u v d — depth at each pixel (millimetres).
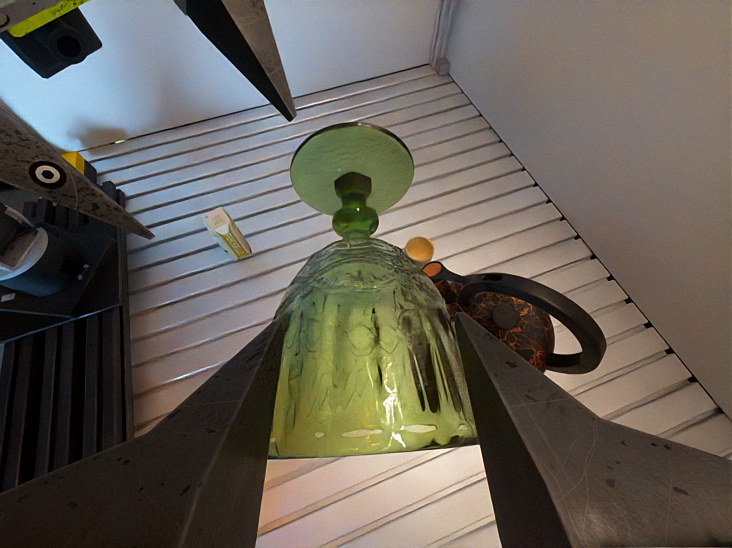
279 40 662
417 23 731
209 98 710
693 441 437
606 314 519
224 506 60
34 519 51
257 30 127
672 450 54
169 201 641
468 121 728
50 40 145
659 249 462
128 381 476
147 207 635
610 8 423
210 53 638
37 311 474
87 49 159
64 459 406
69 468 58
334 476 426
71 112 641
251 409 75
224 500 60
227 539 61
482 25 646
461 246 581
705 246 408
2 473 405
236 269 569
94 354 465
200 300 543
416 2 693
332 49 714
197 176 669
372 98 771
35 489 54
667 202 432
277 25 638
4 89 576
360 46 730
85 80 605
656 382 471
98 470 57
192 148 706
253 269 568
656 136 420
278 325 99
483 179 651
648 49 398
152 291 552
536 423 60
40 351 491
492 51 643
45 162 99
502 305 380
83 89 616
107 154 702
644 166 445
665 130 408
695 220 409
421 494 416
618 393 466
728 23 328
